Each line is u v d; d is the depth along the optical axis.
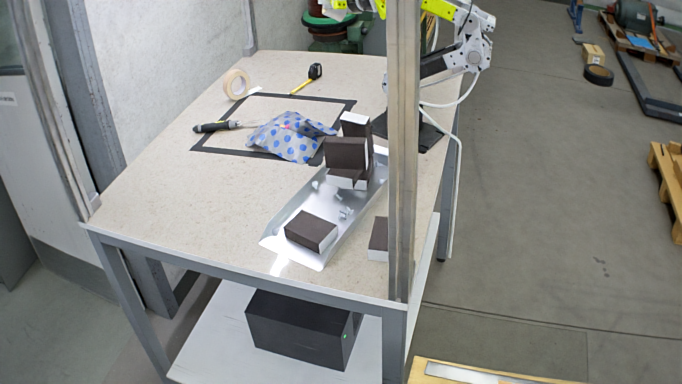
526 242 2.253
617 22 4.674
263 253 0.997
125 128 1.569
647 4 4.188
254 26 1.845
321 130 1.299
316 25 1.981
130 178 1.248
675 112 3.106
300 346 1.497
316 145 1.285
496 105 3.336
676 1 4.784
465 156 2.848
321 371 1.517
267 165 1.249
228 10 2.109
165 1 1.651
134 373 1.771
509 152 2.862
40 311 2.017
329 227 1.006
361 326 1.652
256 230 1.054
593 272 2.059
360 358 1.549
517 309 1.946
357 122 1.077
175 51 1.781
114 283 1.248
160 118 1.764
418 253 0.974
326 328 1.425
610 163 2.731
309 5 1.998
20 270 2.189
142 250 1.088
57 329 1.934
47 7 1.223
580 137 2.975
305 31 3.045
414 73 0.616
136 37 1.535
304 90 1.582
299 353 1.524
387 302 0.888
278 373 1.515
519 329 1.864
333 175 1.101
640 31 4.326
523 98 3.417
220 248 1.015
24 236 2.209
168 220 1.097
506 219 2.392
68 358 1.808
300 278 0.938
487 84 3.608
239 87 1.642
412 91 0.632
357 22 2.071
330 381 1.485
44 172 1.660
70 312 2.020
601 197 2.479
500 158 2.816
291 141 1.265
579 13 4.640
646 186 2.531
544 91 3.508
